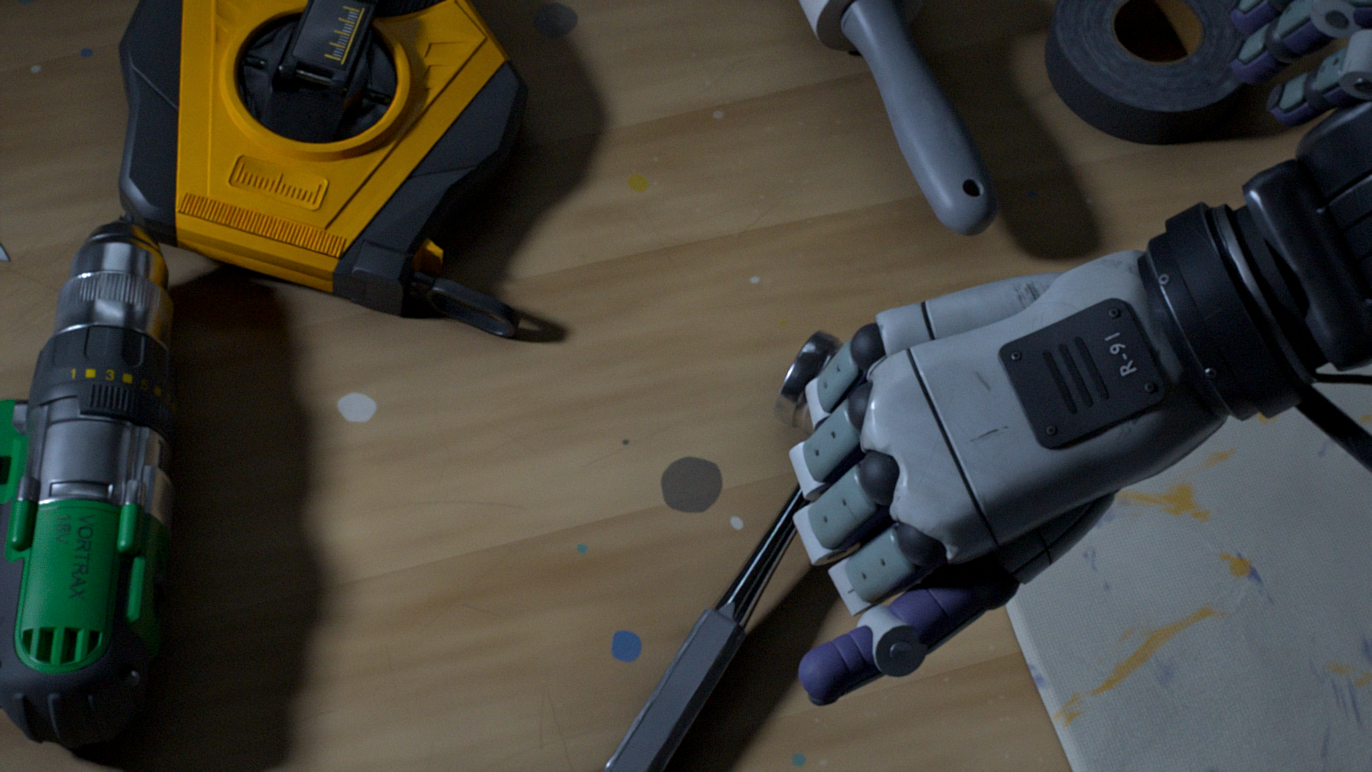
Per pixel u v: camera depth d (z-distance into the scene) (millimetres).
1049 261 1051
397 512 975
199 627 946
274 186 1009
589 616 955
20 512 905
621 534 974
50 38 1089
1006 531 720
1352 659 959
